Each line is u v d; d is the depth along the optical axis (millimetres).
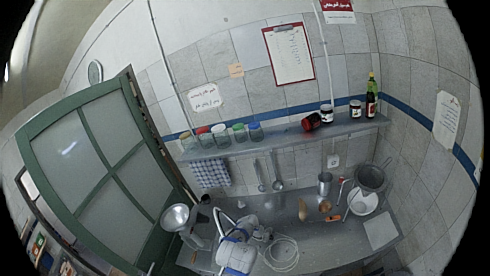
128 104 857
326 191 940
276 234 840
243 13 625
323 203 860
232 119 925
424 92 294
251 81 800
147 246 704
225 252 320
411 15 177
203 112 926
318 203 934
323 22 578
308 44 649
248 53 729
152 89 894
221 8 621
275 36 660
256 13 618
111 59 805
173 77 840
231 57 750
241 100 859
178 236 1030
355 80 687
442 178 185
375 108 634
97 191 522
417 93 347
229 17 644
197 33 701
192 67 800
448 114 154
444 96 163
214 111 914
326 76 717
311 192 1042
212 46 731
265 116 884
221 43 719
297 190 1109
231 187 1209
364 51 592
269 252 734
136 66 823
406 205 442
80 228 333
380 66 607
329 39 616
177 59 784
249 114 892
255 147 747
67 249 595
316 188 1056
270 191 1174
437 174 226
